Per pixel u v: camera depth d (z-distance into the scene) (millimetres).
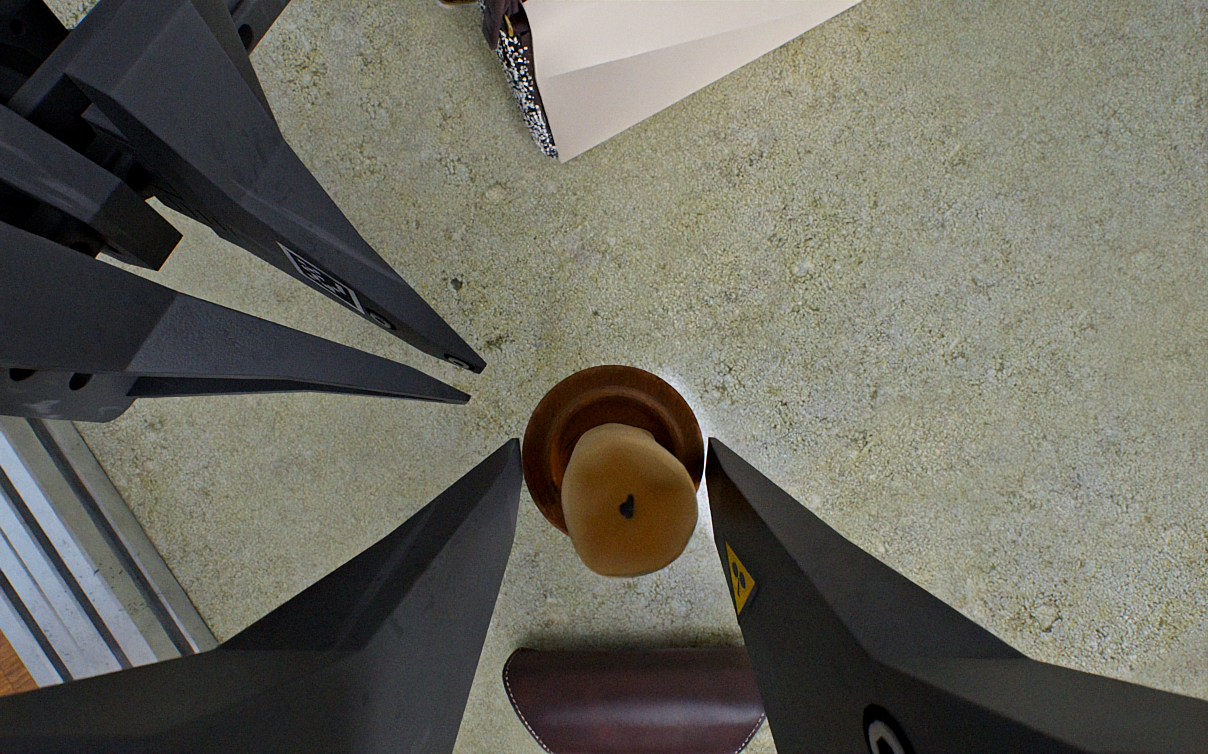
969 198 306
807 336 314
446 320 328
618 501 51
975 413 309
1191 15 296
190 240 337
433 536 70
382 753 56
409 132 326
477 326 327
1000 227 305
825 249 312
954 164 306
